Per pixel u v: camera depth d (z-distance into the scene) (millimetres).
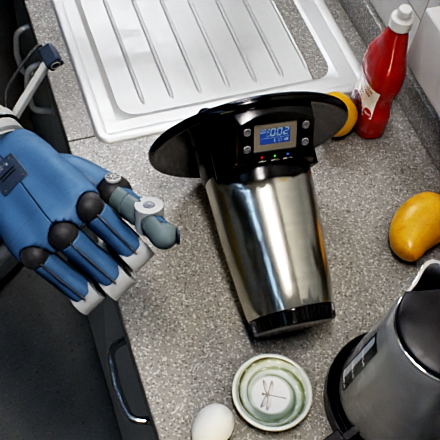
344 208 1157
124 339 1145
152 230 790
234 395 967
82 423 1883
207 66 1284
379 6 1277
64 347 1979
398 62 1104
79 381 1936
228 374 1006
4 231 817
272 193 965
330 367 1000
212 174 999
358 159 1206
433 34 1068
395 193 1179
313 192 1003
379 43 1113
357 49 1329
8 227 814
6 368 1937
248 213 967
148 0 1351
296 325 954
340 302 1075
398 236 1088
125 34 1305
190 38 1313
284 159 969
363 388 902
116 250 830
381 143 1227
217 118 937
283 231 958
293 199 971
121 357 1380
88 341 1993
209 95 1252
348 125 1188
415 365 805
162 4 1345
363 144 1223
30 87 924
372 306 1076
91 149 1171
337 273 1098
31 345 1974
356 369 917
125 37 1301
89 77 1241
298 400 985
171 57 1287
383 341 850
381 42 1106
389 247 1128
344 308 1070
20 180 832
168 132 962
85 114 1205
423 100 1201
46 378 1933
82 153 1166
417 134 1239
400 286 1096
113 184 834
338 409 980
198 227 1117
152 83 1254
